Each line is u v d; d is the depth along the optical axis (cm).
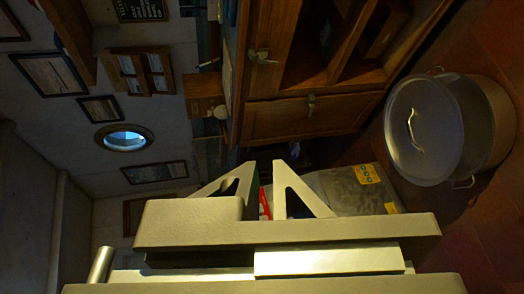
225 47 133.5
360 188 172.9
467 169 124.1
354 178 177.0
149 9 138.4
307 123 170.0
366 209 164.5
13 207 184.0
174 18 147.1
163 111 210.6
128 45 155.1
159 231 8.8
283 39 109.0
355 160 216.1
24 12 128.2
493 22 106.3
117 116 202.3
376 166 184.4
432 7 119.3
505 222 111.5
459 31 120.1
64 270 236.3
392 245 8.2
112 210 314.1
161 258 9.3
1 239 169.6
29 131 197.7
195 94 161.1
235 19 104.1
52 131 202.9
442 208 141.1
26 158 204.9
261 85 129.9
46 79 161.1
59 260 218.9
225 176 12.4
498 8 104.0
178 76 183.4
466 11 115.9
